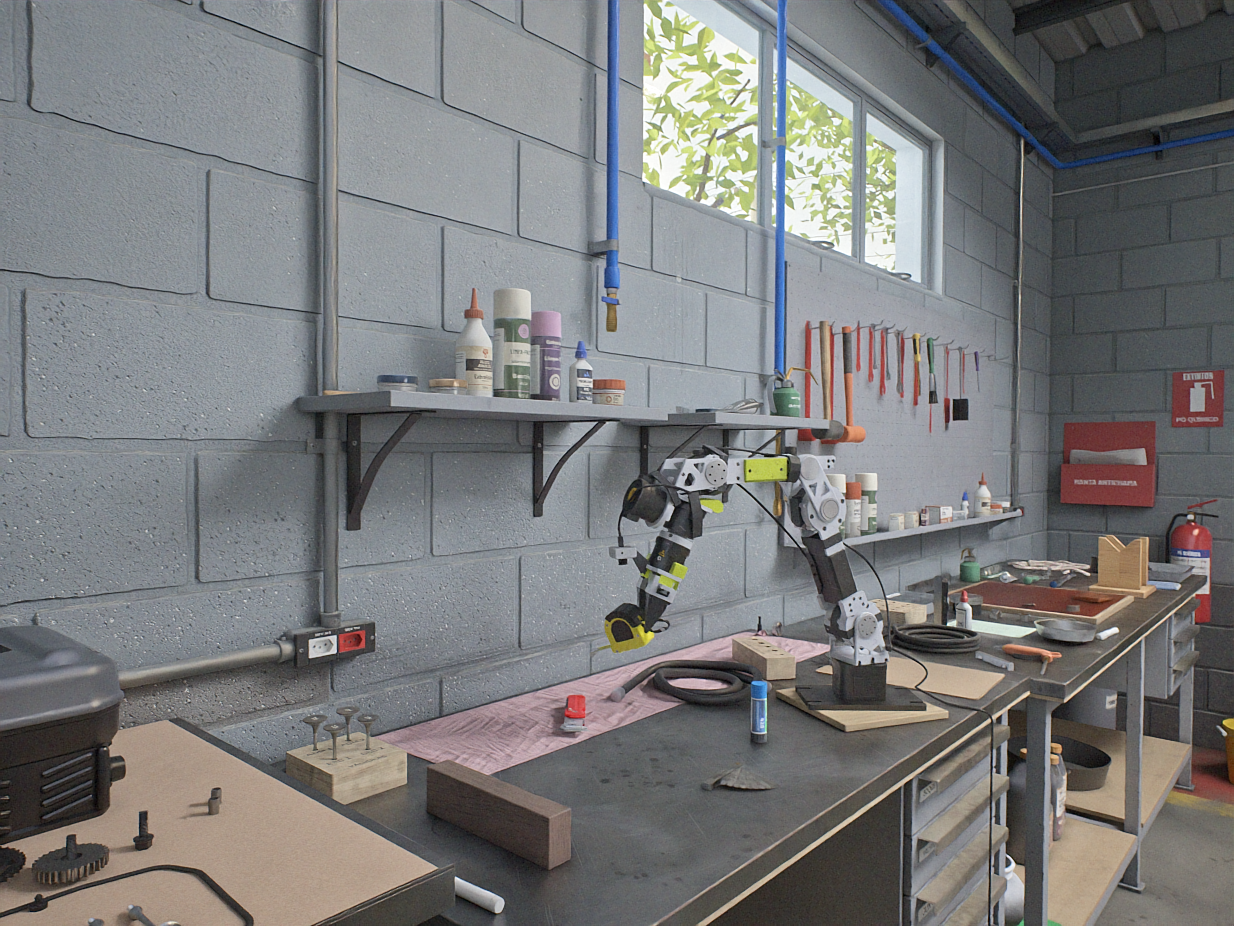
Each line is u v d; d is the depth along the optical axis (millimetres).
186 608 1174
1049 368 4363
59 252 1052
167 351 1150
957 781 1601
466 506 1538
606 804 1123
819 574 1534
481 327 1374
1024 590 2907
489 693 1586
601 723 1453
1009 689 1684
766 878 1001
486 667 1580
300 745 1304
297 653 1255
